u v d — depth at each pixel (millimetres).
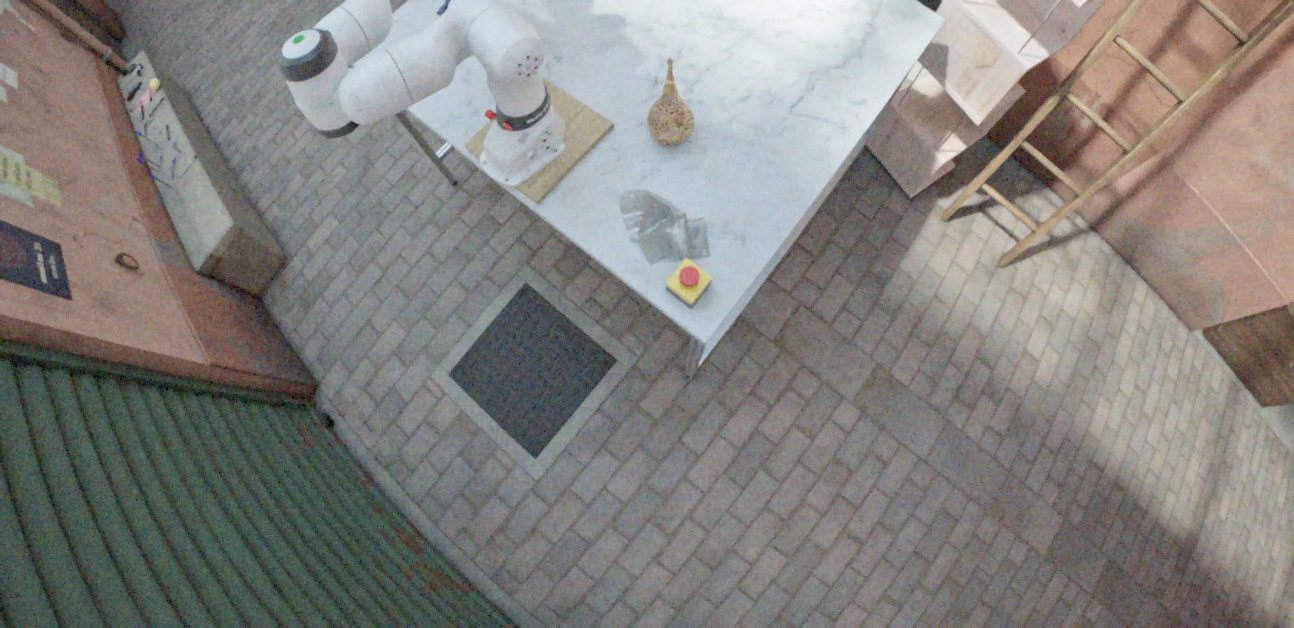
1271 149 1020
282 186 2067
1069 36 1174
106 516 576
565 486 1701
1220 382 1771
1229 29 773
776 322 1874
